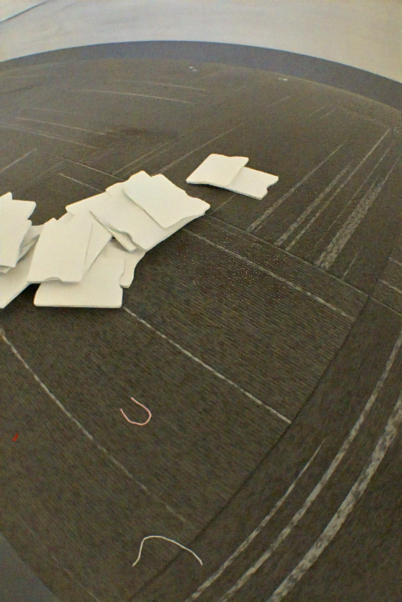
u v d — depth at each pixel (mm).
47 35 1318
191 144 552
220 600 175
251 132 570
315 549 191
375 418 250
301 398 271
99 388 293
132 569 195
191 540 208
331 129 575
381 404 256
